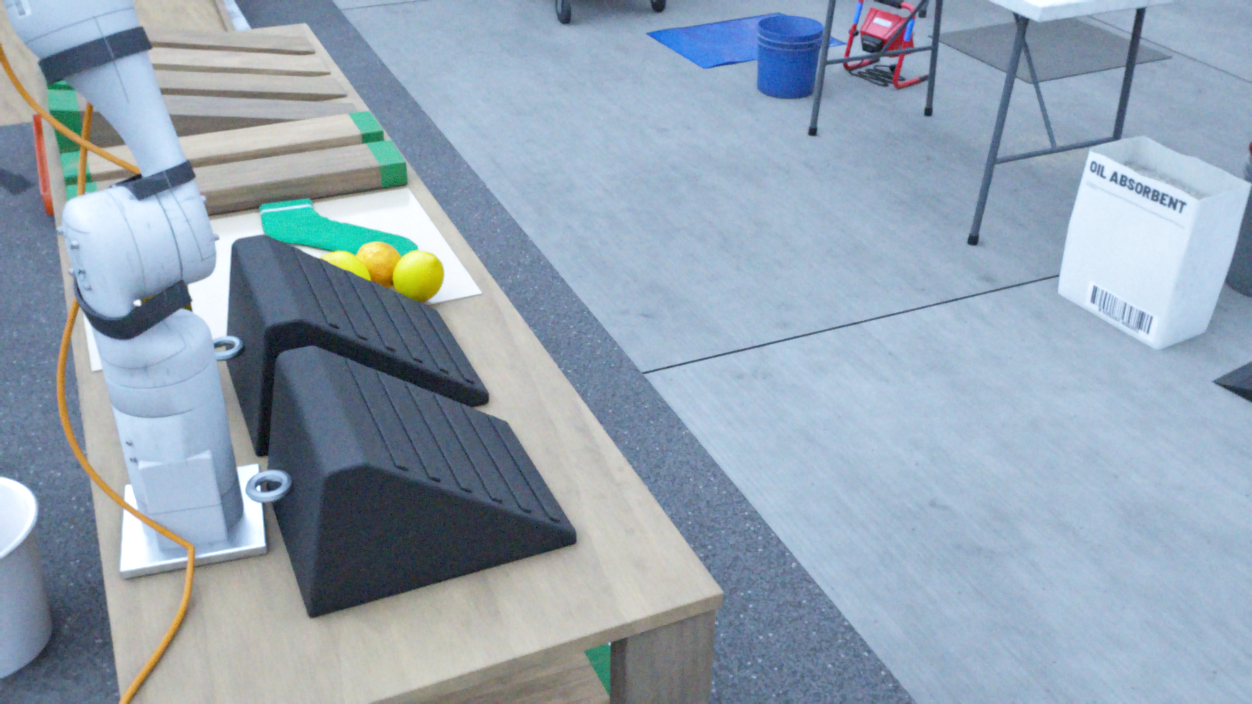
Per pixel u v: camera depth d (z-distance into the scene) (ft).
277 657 3.384
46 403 9.302
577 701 4.336
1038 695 7.015
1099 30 17.284
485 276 5.220
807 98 14.934
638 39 16.719
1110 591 7.744
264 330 3.928
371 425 3.552
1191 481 8.701
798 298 10.814
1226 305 10.820
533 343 4.774
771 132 14.011
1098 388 9.682
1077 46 16.668
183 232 3.260
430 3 17.960
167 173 3.242
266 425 4.087
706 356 9.994
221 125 6.320
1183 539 8.174
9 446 8.844
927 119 14.415
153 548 3.690
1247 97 15.183
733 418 9.267
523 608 3.557
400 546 3.507
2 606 6.779
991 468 8.794
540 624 3.504
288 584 3.627
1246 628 7.488
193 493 3.614
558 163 13.194
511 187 12.666
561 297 10.768
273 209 5.655
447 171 12.978
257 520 3.805
